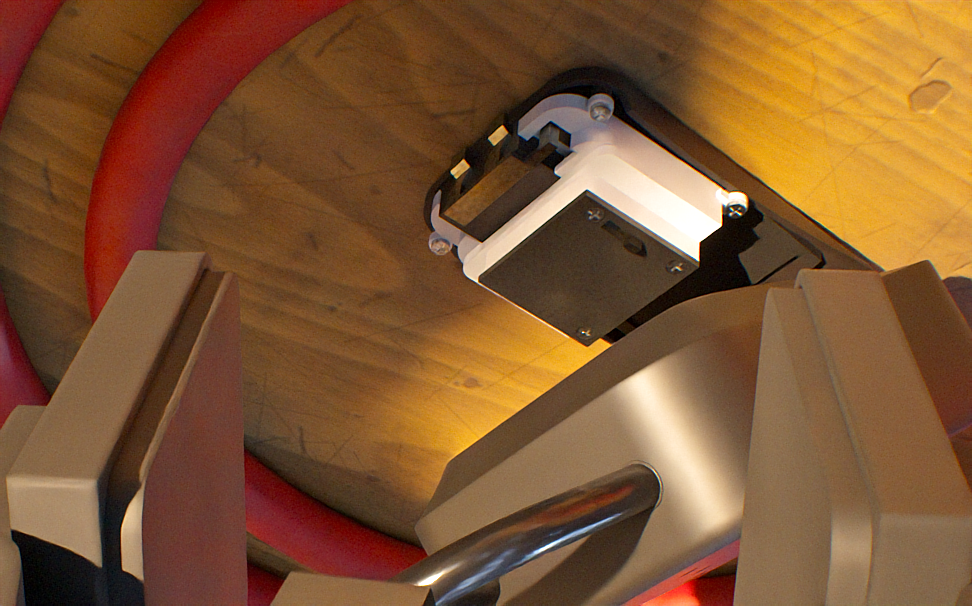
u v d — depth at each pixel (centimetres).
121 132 37.6
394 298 42.3
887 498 10.1
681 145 36.6
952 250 39.0
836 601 10.3
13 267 43.1
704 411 31.7
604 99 35.6
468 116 37.7
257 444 47.2
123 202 38.7
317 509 48.0
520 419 34.6
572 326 38.8
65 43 37.5
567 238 36.8
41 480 10.5
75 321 44.3
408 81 37.2
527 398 44.5
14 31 35.4
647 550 32.5
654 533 32.3
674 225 37.1
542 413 34.0
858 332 12.1
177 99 36.3
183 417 11.9
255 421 46.5
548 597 34.2
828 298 12.7
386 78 37.2
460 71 36.8
